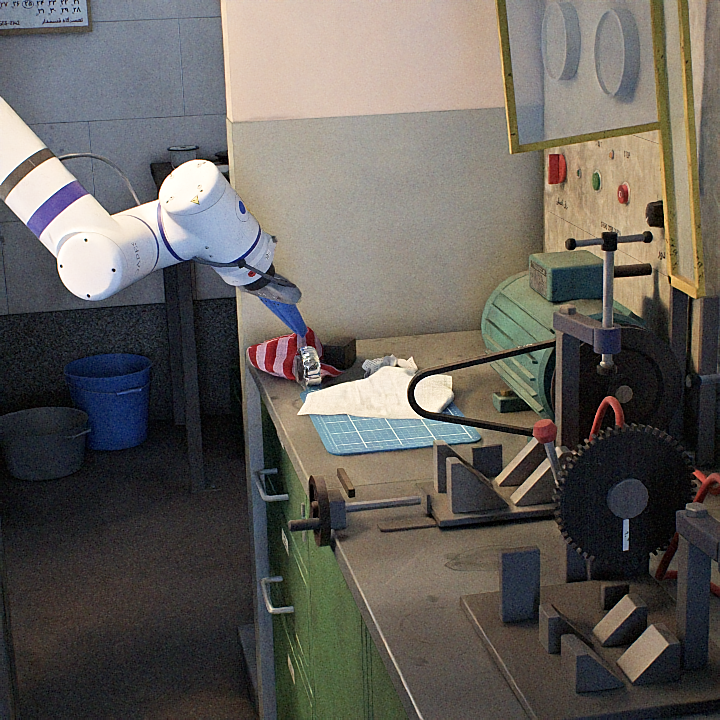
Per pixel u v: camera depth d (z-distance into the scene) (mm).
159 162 4702
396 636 1518
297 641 2366
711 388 1934
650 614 1522
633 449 1533
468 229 2612
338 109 2511
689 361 2026
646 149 2113
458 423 1951
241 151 2496
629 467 1538
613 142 2238
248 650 3167
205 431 4807
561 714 1337
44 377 4808
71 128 4620
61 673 3264
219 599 3597
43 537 4003
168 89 4647
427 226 2596
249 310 2573
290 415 2216
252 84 2471
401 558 1704
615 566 1608
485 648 1487
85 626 3481
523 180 2608
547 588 1588
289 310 2363
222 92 4682
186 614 3524
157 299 4820
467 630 1526
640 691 1372
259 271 2229
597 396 1935
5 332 4744
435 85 2533
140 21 4575
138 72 4615
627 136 2180
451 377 2273
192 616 3513
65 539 3985
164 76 4634
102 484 4373
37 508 4207
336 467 1997
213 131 4709
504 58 1855
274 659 2722
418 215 2587
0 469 4525
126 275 2095
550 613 1444
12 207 2109
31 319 4749
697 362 2000
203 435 4769
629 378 1916
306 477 1968
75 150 4641
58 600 3621
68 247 2079
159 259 2209
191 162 2189
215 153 4647
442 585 1631
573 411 1840
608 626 1466
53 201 2083
